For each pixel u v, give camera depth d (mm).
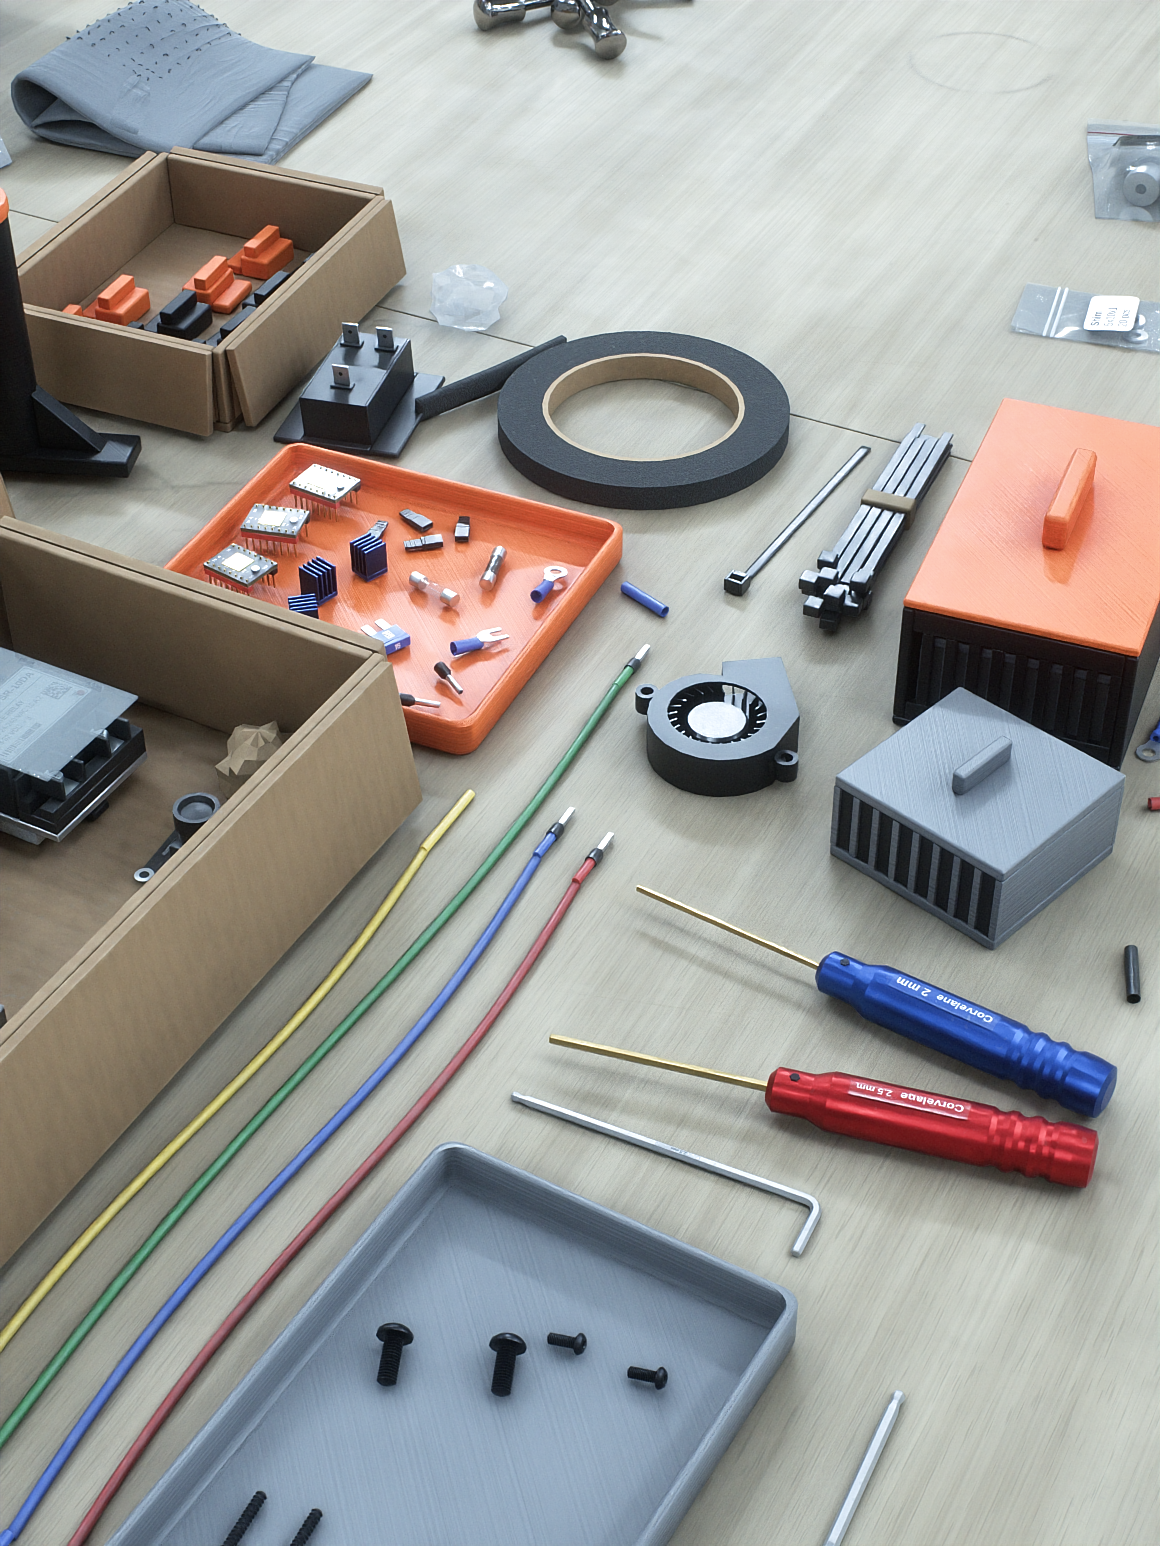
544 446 908
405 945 722
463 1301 619
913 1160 658
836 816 740
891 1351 610
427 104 1152
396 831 760
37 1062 623
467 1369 603
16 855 747
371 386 919
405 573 859
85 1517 573
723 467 897
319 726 712
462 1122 669
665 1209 645
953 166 1100
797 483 906
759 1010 700
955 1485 581
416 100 1155
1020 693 773
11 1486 582
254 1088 679
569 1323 614
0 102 1156
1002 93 1157
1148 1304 621
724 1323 614
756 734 771
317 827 715
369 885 741
